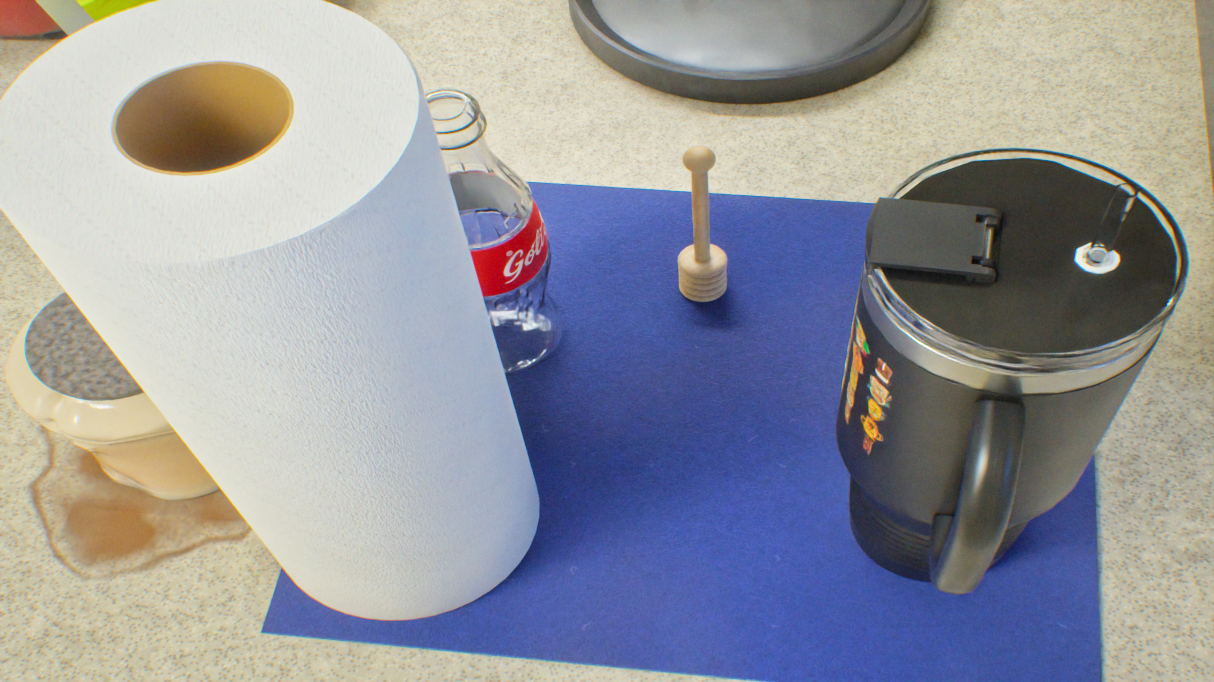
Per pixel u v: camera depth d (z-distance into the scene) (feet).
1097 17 2.470
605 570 1.900
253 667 1.852
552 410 2.047
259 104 1.262
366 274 1.192
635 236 2.224
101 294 1.160
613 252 2.208
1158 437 1.990
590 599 1.877
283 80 1.203
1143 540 1.901
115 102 1.197
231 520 1.975
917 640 1.825
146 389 1.373
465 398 1.481
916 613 1.846
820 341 2.096
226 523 1.973
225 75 1.233
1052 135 2.319
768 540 1.915
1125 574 1.874
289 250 1.110
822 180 2.285
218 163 1.331
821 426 2.013
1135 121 2.329
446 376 1.414
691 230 2.226
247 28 1.242
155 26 1.248
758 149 2.329
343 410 1.341
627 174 2.310
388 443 1.430
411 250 1.225
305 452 1.398
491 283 1.836
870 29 2.405
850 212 2.233
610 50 2.399
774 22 2.425
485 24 2.526
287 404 1.308
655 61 2.352
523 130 2.375
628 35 2.425
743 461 1.986
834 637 1.832
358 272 1.181
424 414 1.427
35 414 1.774
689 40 2.409
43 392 1.768
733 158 2.320
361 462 1.441
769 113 2.373
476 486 1.634
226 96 1.257
